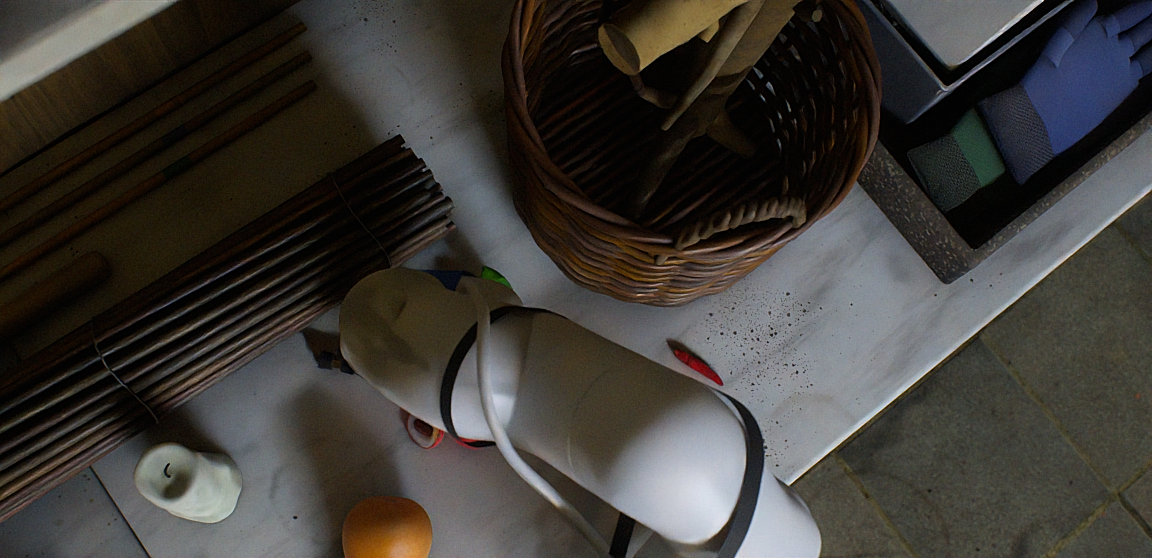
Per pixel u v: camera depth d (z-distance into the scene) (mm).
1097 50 1014
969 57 935
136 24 900
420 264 965
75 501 890
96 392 822
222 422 912
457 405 635
